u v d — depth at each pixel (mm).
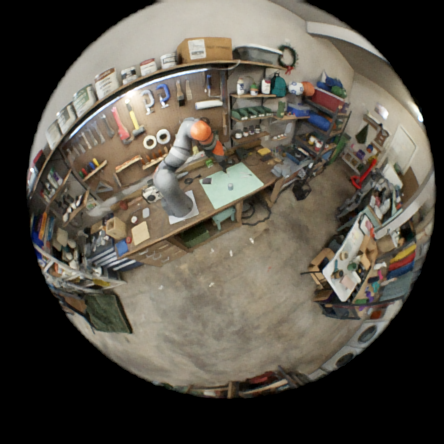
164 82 609
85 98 214
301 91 1023
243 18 297
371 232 927
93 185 744
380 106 1022
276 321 1065
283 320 1058
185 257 1681
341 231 1769
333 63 888
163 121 852
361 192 1337
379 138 1617
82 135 419
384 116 1071
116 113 536
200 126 678
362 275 657
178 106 827
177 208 988
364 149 2339
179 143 722
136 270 1467
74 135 349
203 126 684
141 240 913
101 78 208
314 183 2464
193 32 355
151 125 814
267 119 1466
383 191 1067
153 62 379
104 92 300
